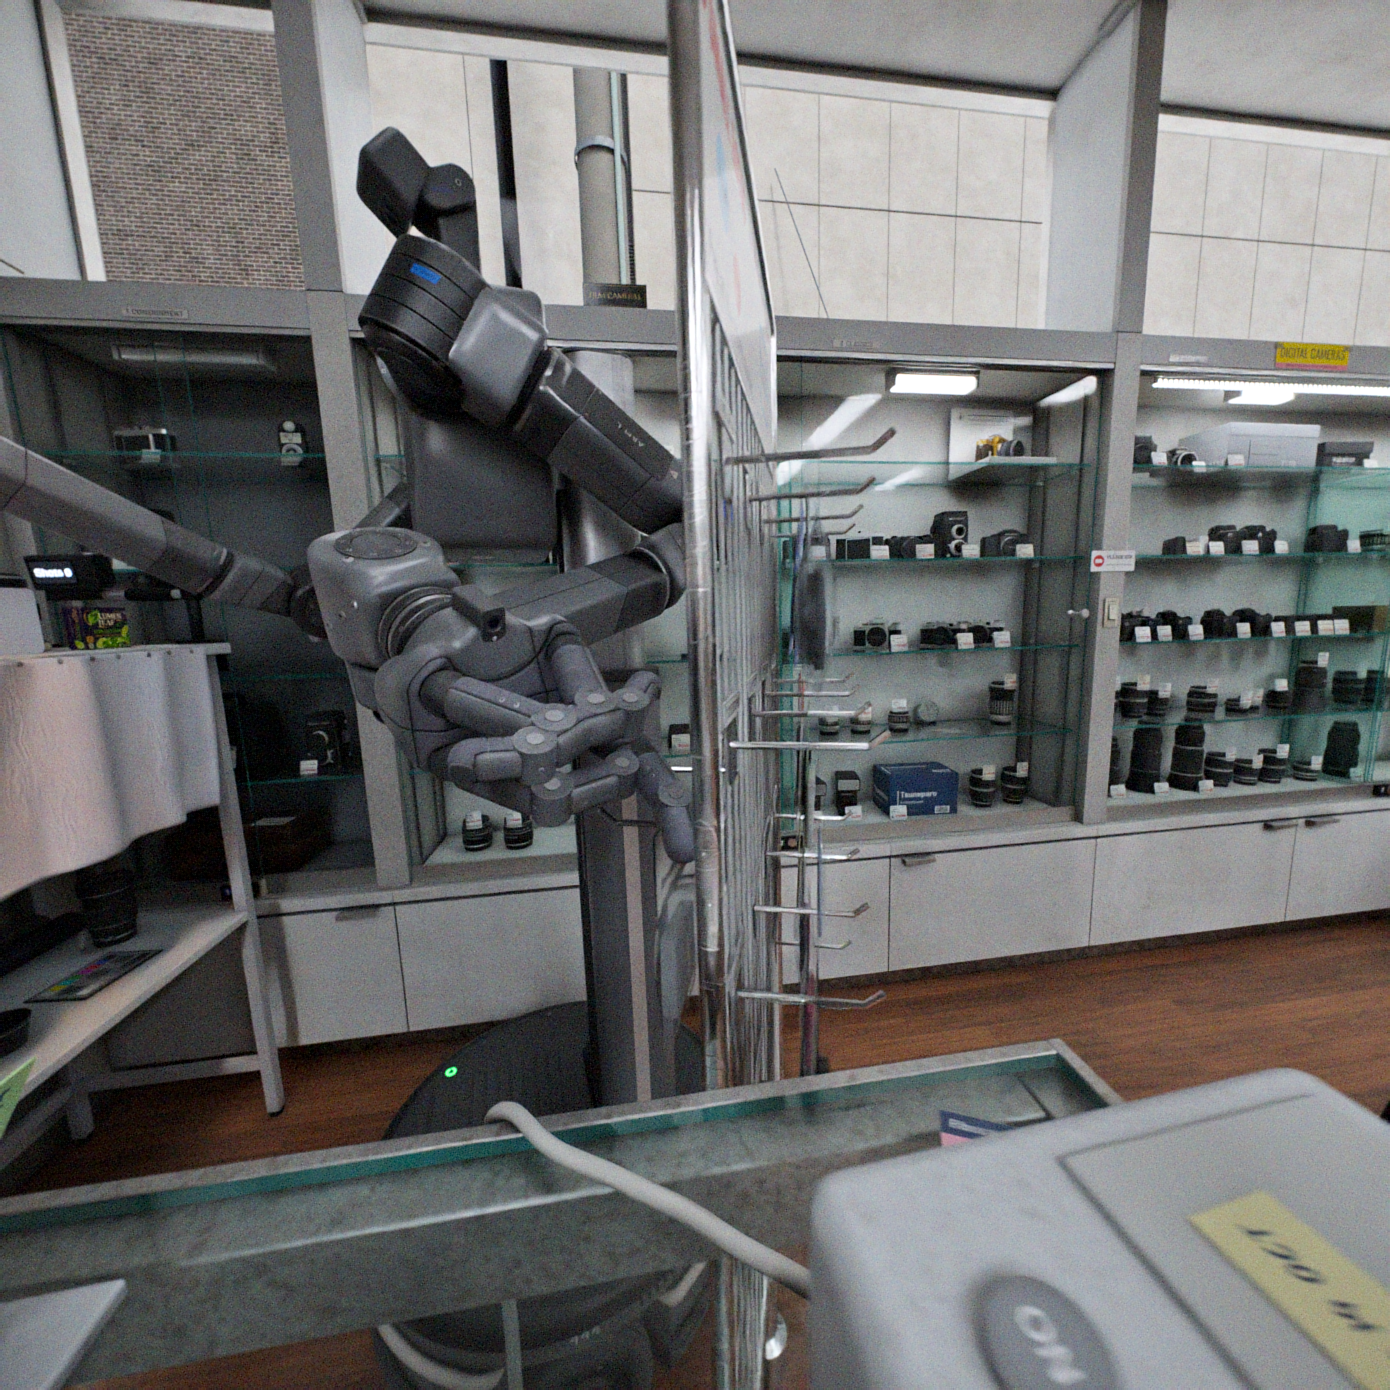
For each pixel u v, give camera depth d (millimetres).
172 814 983
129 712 922
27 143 1237
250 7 1327
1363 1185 91
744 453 348
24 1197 185
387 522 926
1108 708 1619
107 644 969
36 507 674
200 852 1417
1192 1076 1315
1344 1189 91
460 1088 1021
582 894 958
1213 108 1694
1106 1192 91
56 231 1293
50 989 954
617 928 834
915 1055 1399
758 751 449
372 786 1345
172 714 992
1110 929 1714
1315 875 1805
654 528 699
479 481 677
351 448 1240
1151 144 1411
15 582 972
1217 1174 94
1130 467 1525
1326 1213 87
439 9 1361
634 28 1417
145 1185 188
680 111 207
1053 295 1677
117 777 883
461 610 303
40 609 1194
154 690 956
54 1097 1168
